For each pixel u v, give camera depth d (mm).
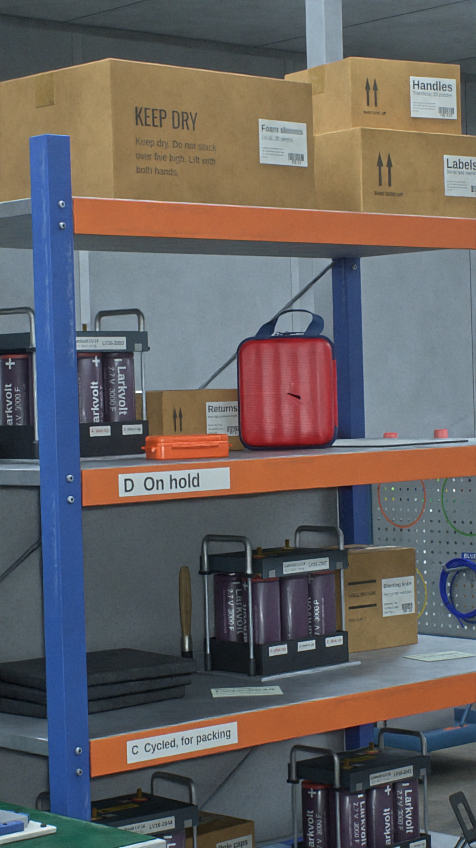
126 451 2939
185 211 2723
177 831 2967
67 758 2584
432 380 10286
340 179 3084
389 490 7350
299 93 2964
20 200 2616
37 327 2596
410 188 3114
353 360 3666
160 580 3414
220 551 3508
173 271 9101
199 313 9207
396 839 3302
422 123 3184
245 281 9403
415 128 3178
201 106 2822
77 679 2596
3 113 2889
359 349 3677
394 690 2998
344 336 3664
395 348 10099
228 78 2862
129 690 2854
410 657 3287
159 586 3412
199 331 9206
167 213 2701
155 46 9037
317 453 2915
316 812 3258
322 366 3081
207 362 9238
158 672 2878
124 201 2650
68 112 2778
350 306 3662
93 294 8787
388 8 8580
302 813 3282
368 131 3058
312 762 3293
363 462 2956
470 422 10485
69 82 2775
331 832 3231
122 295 8898
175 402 3088
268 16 8682
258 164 2900
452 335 10394
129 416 2951
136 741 2658
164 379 9061
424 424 10243
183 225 2720
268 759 3583
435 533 7185
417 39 9373
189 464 2725
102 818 2904
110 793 3337
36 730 2691
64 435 2584
